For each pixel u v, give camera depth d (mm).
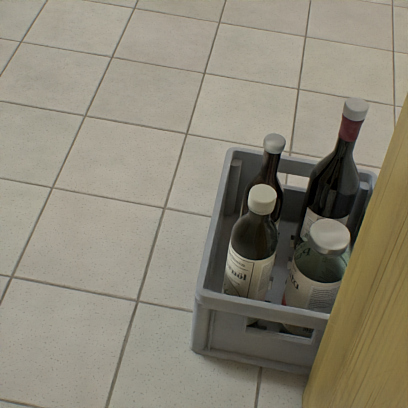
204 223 1241
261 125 1433
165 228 1226
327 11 1747
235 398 1017
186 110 1447
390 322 574
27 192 1259
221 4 1732
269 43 1634
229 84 1517
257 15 1710
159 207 1261
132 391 1012
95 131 1382
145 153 1351
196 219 1246
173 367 1044
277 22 1696
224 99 1481
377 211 692
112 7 1686
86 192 1270
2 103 1418
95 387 1012
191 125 1417
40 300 1106
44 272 1143
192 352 1063
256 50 1611
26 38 1574
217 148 1376
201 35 1635
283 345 1007
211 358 1059
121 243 1196
